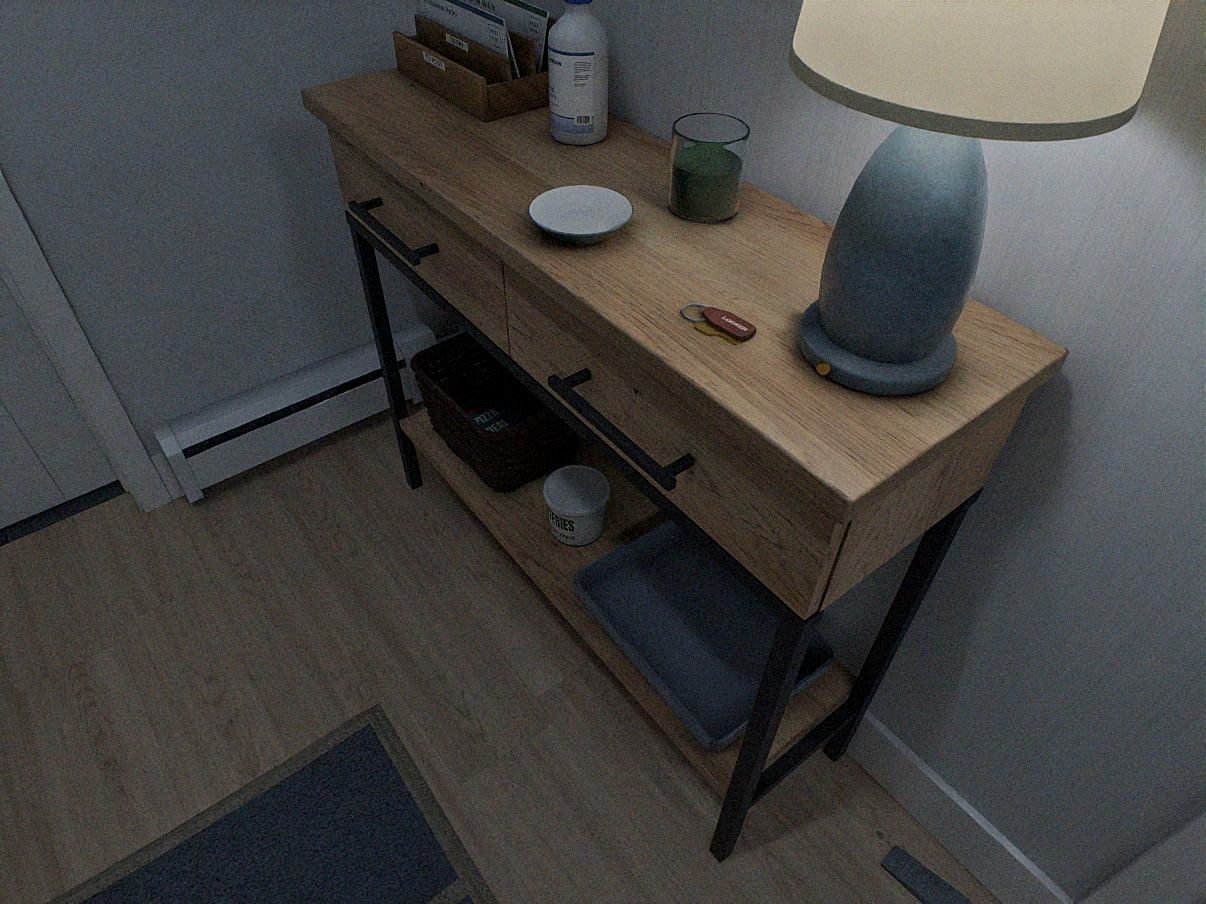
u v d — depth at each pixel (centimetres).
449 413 137.4
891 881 113.5
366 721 130.0
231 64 126.8
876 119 76.9
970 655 97.7
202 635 141.7
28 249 122.2
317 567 153.1
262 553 155.4
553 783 123.5
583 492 128.1
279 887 111.4
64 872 112.4
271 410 160.8
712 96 92.9
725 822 106.4
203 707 131.7
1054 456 76.9
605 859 115.5
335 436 179.7
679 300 73.9
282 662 138.1
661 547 131.5
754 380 65.5
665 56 96.2
